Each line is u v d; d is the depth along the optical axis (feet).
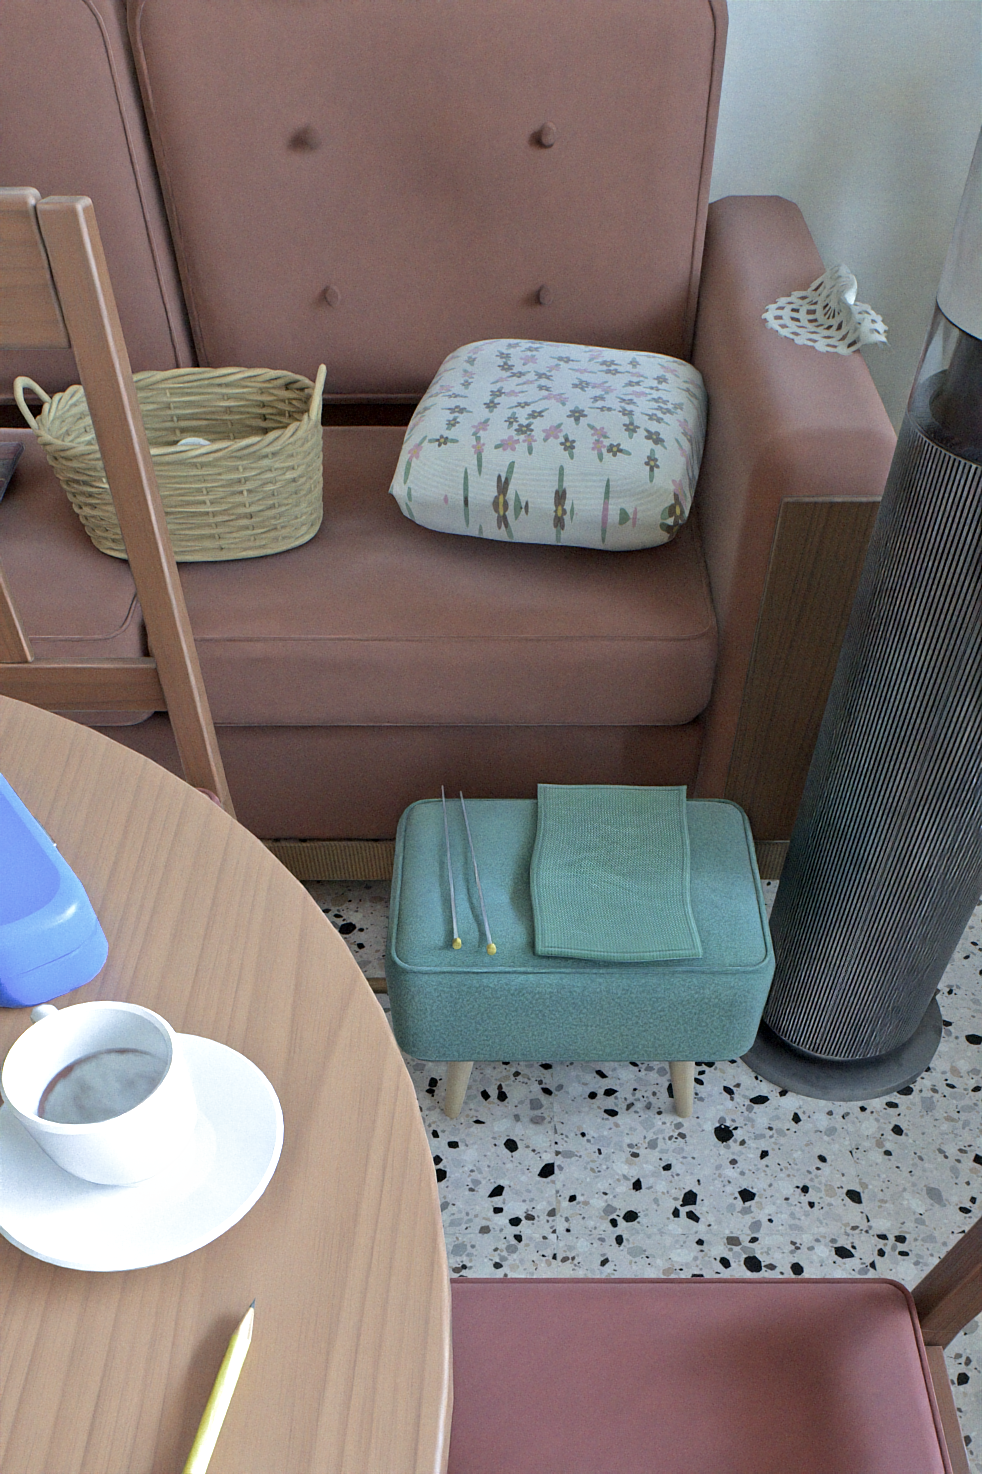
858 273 5.031
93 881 1.610
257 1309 1.219
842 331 3.809
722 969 3.592
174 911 1.574
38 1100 1.202
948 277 2.557
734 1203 4.279
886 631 3.120
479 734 4.347
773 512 3.560
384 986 4.844
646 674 3.993
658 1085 4.607
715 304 4.246
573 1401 2.147
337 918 5.174
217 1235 1.206
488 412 3.815
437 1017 3.756
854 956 4.009
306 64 3.818
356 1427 1.142
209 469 3.711
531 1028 3.804
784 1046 4.630
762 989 3.664
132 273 4.334
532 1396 2.150
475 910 3.684
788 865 4.063
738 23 4.352
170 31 3.763
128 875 1.617
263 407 4.055
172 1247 1.193
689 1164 4.382
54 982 1.448
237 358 4.563
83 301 2.339
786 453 3.451
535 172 4.042
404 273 4.328
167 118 3.953
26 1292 1.232
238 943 1.538
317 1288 1.234
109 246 4.256
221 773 3.269
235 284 4.334
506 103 3.878
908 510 2.882
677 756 4.423
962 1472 2.207
